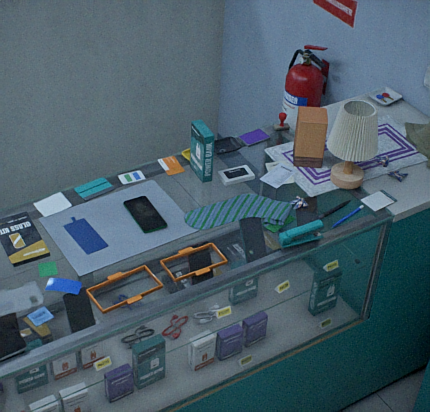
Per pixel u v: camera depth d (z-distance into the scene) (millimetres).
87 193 2269
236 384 2316
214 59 3723
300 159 2390
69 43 3255
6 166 3431
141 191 2286
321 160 2387
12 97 3254
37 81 3275
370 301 2475
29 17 3092
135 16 3354
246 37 3502
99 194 2267
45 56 3229
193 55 3642
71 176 3657
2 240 2083
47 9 3114
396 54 2720
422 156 2480
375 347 2664
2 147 3365
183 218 2201
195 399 2259
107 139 3649
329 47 3024
